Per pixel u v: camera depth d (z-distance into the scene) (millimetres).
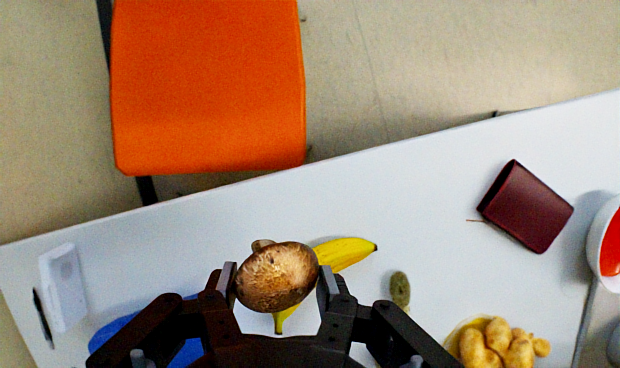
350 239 384
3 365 422
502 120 374
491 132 377
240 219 410
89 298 445
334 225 405
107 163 931
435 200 394
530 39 1017
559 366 424
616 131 364
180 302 139
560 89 1036
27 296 456
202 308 136
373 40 1055
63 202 714
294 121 658
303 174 397
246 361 97
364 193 397
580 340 409
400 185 393
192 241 418
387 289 415
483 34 1027
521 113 372
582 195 381
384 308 147
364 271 412
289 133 661
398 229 402
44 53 715
